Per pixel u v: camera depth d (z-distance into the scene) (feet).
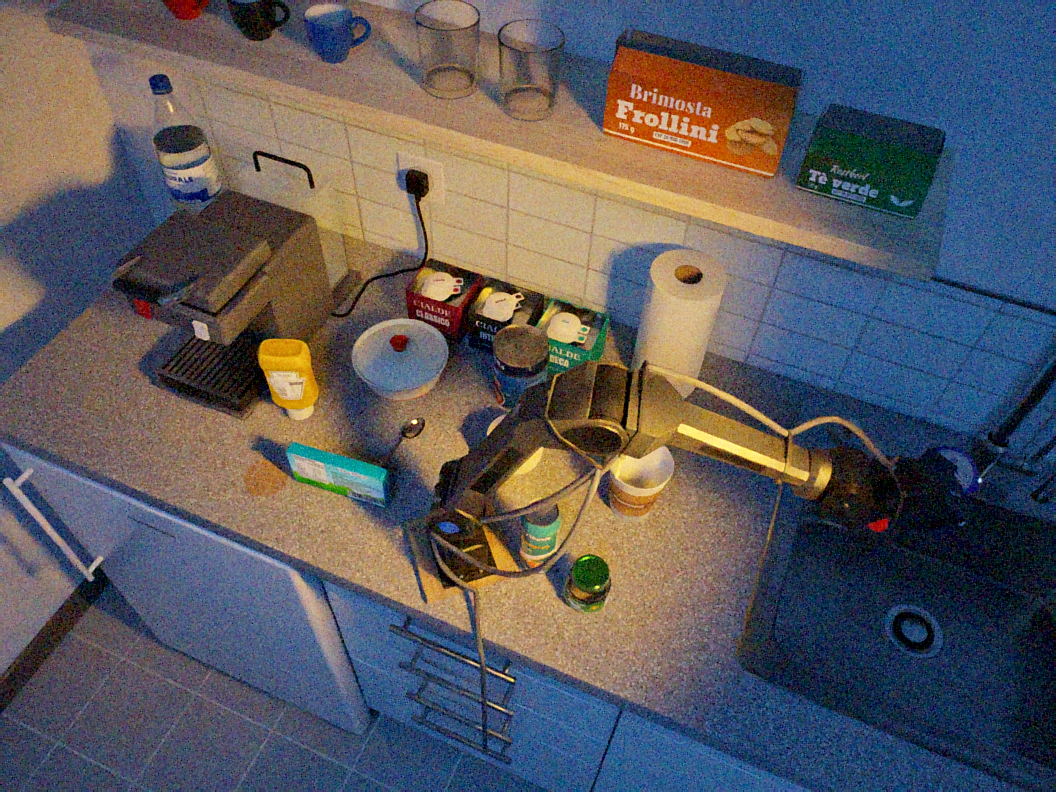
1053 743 3.824
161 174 5.442
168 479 3.894
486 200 4.440
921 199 2.889
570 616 3.536
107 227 5.462
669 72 2.938
